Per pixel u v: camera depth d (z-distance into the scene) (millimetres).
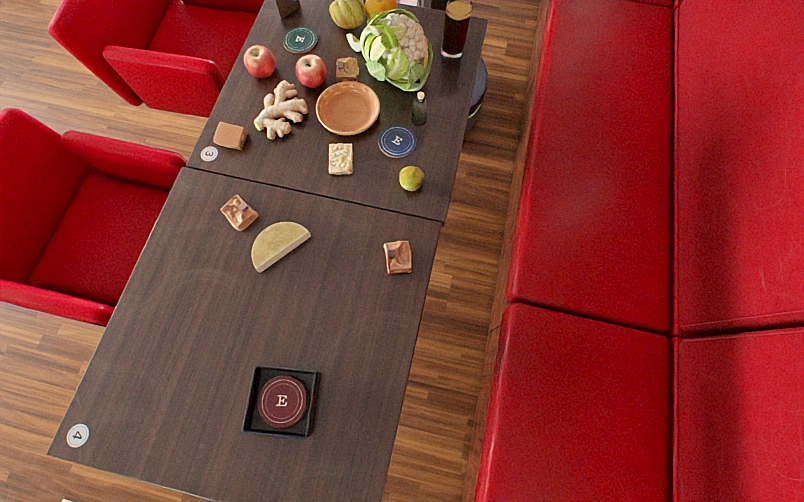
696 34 1470
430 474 1700
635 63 1550
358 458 785
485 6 2598
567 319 1216
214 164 1000
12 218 1053
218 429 799
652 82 1518
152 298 886
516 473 1075
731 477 926
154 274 904
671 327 1227
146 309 877
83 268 1115
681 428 1093
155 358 843
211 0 1425
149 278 901
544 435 1108
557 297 1238
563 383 1153
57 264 1118
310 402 782
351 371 839
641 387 1151
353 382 832
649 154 1409
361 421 807
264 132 1032
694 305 1159
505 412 1127
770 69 1113
